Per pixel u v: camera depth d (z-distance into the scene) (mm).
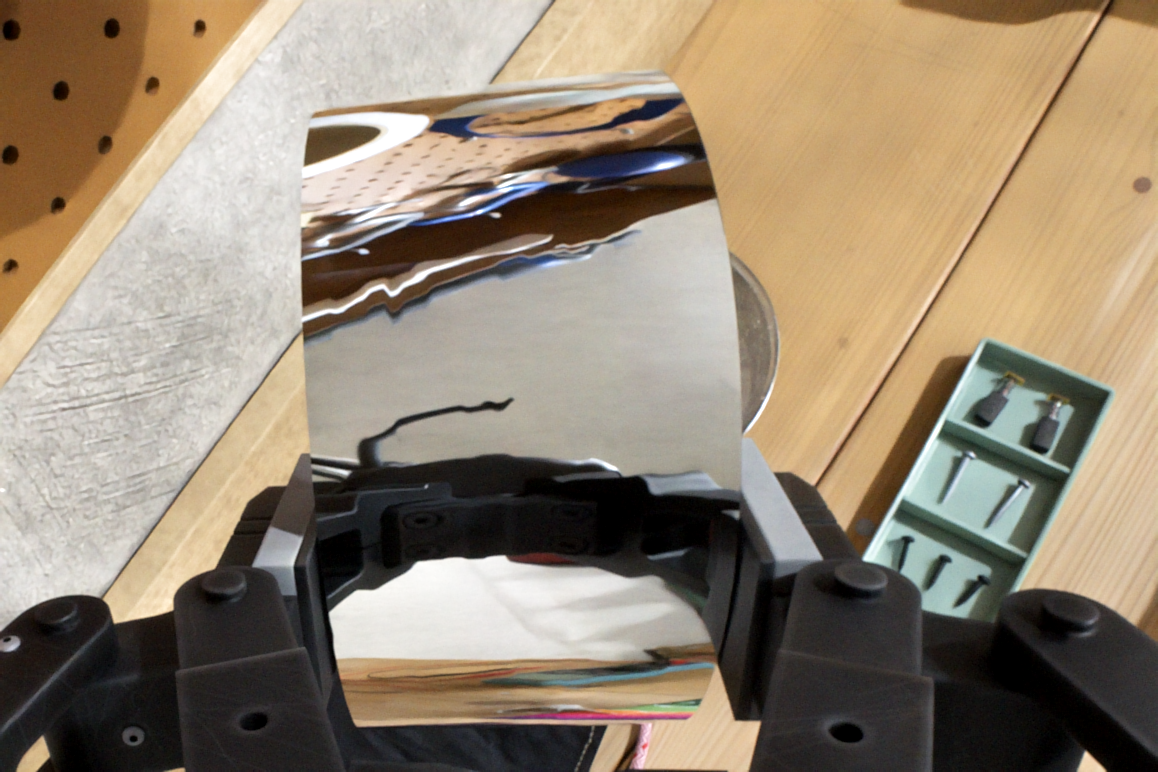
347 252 109
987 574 365
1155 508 342
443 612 115
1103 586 344
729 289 98
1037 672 74
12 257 288
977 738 81
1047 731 76
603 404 102
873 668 69
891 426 403
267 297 419
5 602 406
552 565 109
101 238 304
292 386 434
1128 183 380
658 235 100
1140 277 367
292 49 350
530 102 115
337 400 108
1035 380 376
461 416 105
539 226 104
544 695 125
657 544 105
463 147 112
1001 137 413
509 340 103
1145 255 368
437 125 116
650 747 411
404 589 114
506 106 116
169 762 108
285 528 118
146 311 373
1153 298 363
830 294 432
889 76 449
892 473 397
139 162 298
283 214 397
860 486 402
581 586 110
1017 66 418
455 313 105
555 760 427
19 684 95
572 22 428
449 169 110
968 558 370
